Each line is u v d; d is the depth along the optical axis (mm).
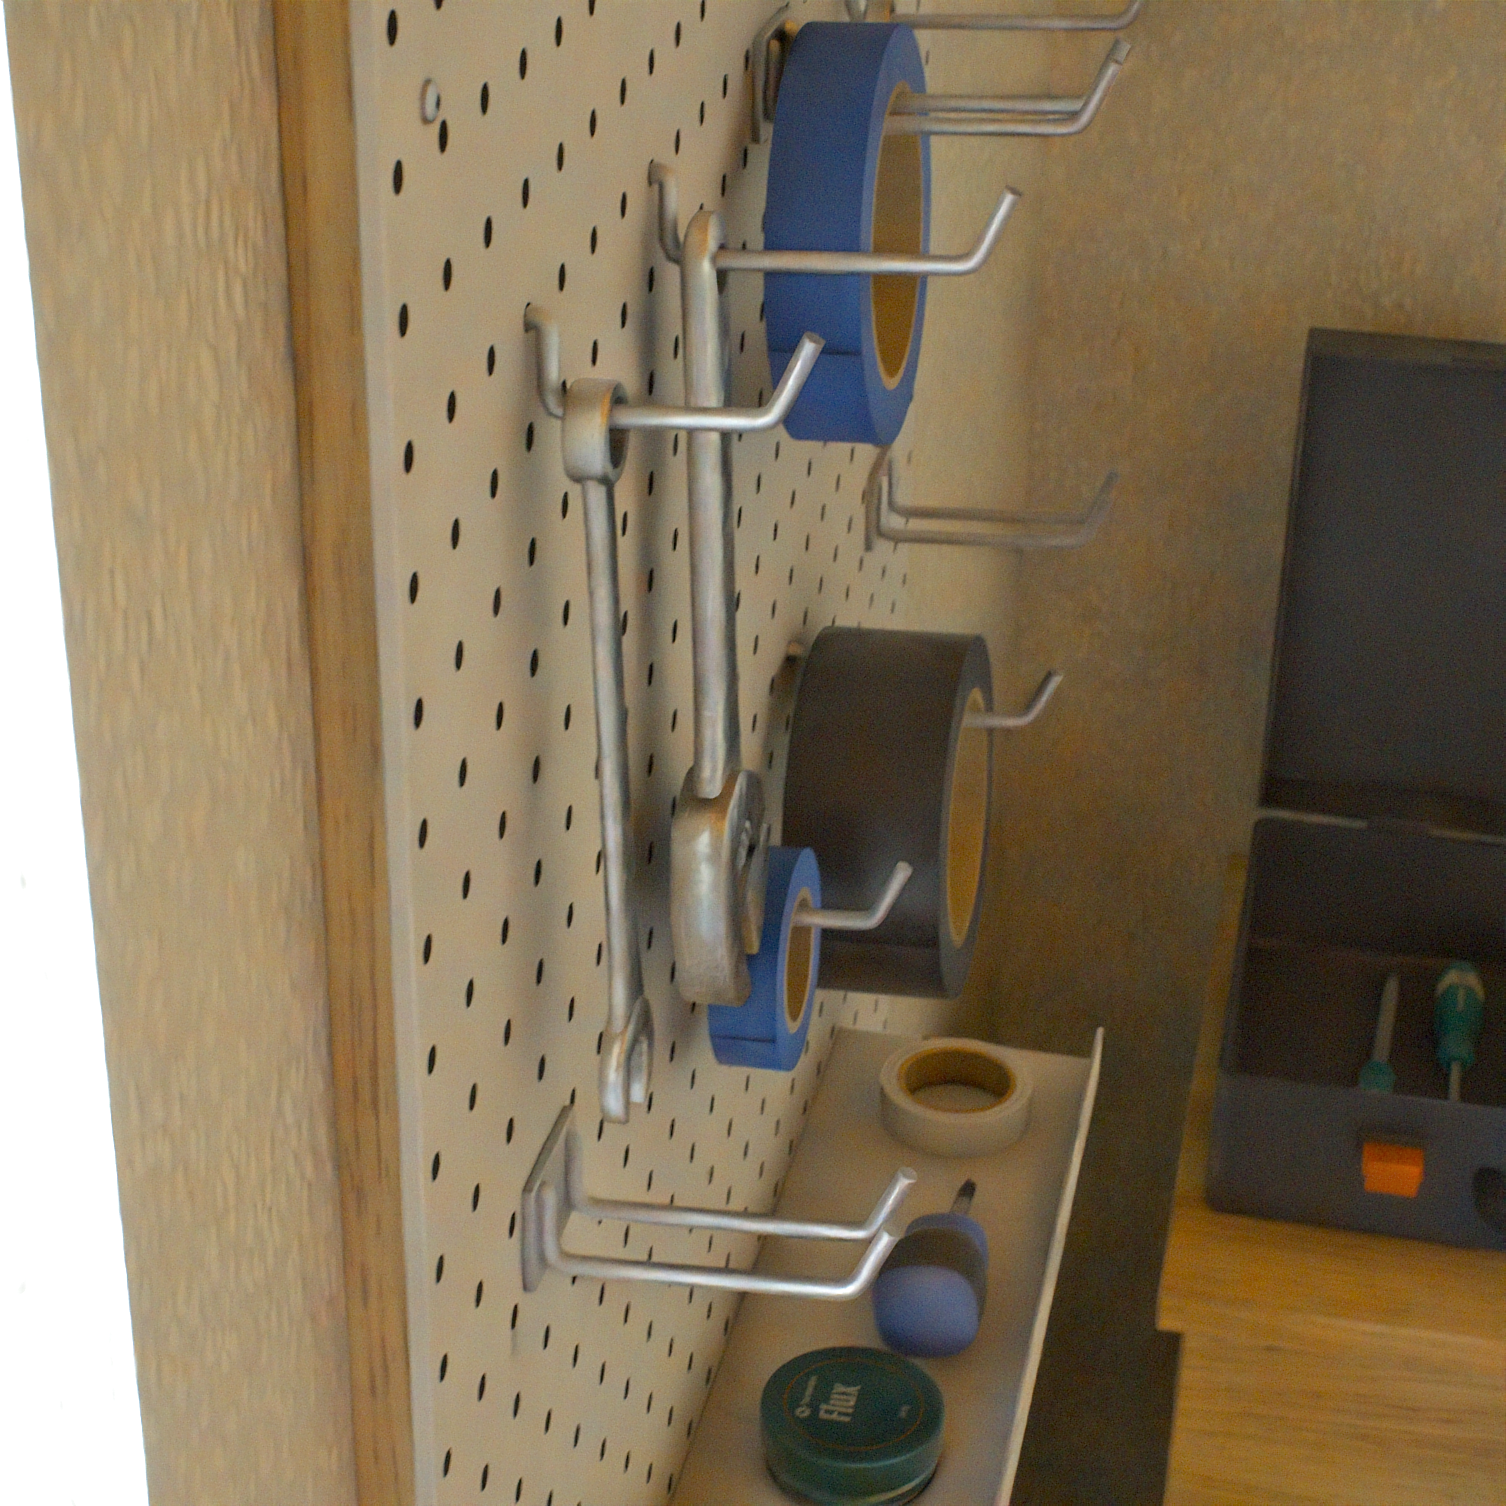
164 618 493
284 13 508
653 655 753
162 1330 530
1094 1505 2128
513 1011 656
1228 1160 1505
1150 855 1886
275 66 514
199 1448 556
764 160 818
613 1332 798
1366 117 1653
